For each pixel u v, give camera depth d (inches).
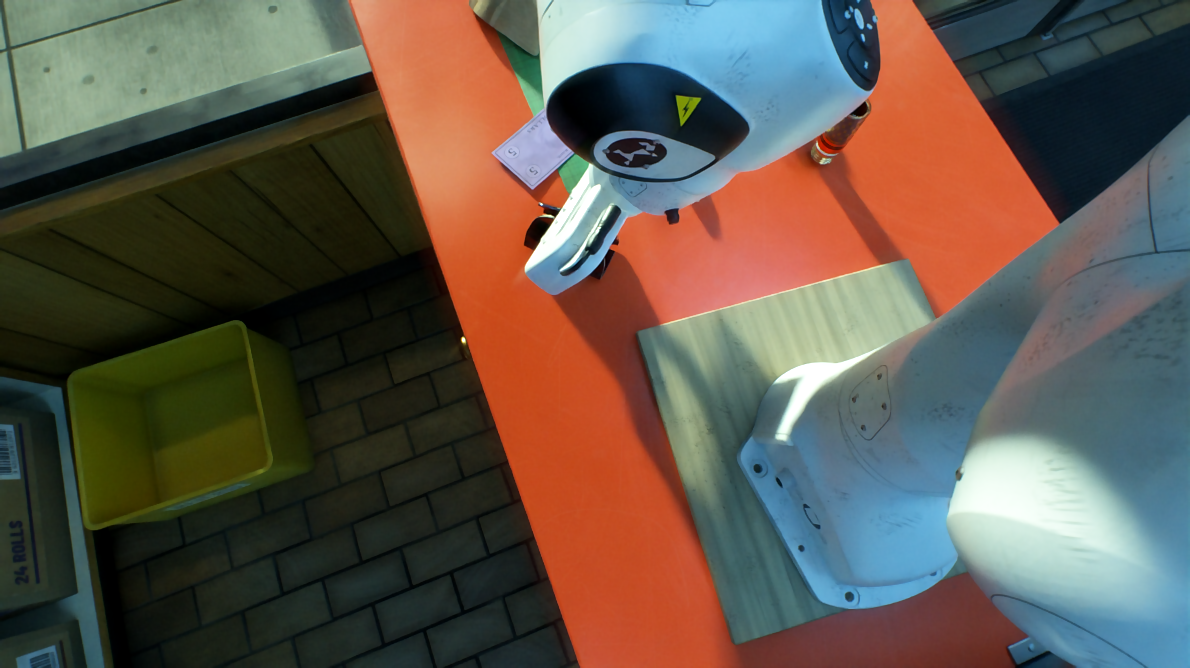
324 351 59.10
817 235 23.18
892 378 12.78
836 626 19.43
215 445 56.44
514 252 22.94
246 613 52.66
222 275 49.05
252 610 52.73
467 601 52.98
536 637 52.22
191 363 55.34
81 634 47.87
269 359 53.77
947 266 22.85
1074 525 6.25
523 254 22.92
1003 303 10.80
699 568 19.90
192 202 39.56
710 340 21.54
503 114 24.60
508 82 25.02
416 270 61.45
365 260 55.72
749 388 21.07
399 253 56.94
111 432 51.88
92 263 41.52
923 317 21.81
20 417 49.11
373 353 59.06
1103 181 64.14
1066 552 6.29
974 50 66.71
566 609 19.54
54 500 49.52
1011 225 23.32
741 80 10.46
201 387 57.93
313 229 47.78
